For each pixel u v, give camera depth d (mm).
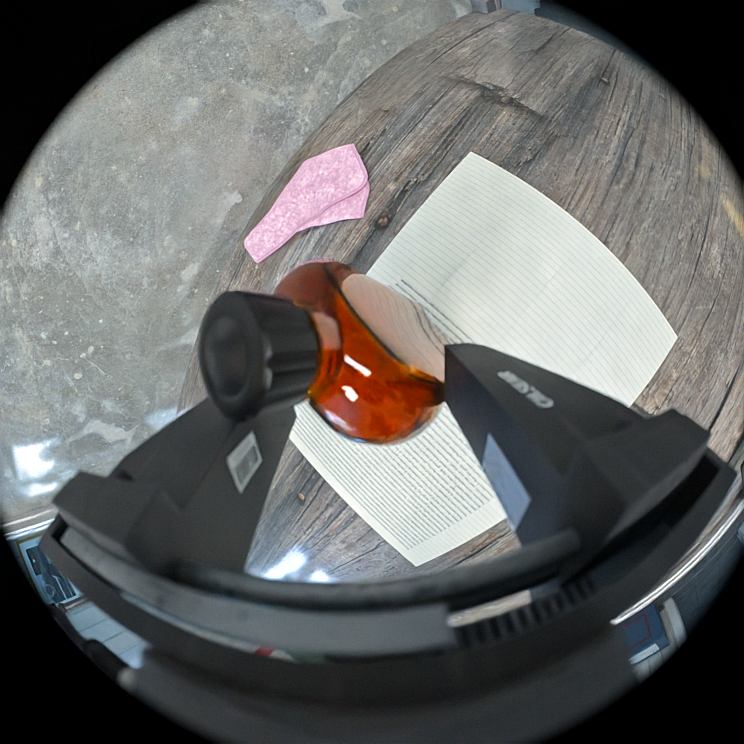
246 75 134
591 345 184
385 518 288
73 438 239
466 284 226
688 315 126
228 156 221
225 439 50
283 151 273
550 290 195
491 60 151
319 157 248
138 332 293
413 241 240
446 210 222
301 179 260
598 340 180
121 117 70
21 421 110
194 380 432
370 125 238
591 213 163
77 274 149
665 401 149
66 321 162
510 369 70
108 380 280
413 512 272
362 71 211
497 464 56
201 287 351
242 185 274
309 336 59
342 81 214
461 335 233
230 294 50
